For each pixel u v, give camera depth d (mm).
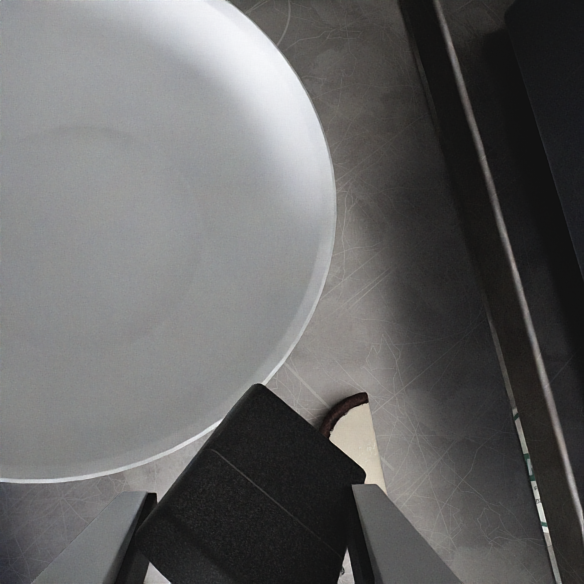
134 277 281
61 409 239
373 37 356
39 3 247
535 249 353
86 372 260
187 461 293
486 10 376
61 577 101
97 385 253
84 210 282
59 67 269
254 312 253
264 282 258
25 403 238
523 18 342
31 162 280
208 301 274
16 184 277
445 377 327
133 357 267
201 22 248
